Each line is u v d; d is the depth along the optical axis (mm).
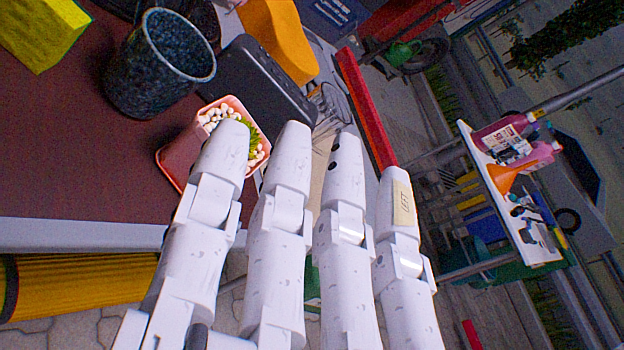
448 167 4190
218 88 526
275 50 661
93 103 404
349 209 123
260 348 76
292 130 130
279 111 537
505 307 3489
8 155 320
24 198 315
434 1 3364
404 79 4362
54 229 323
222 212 98
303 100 553
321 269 109
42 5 329
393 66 3644
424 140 3926
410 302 107
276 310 84
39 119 353
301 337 84
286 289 90
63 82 388
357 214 123
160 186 422
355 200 125
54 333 837
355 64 980
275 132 555
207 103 545
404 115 3769
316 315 1507
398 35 3128
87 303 827
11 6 332
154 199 408
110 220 362
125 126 422
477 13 4117
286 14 736
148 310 78
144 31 366
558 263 3187
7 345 770
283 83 532
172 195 428
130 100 405
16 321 751
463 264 2628
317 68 732
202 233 89
